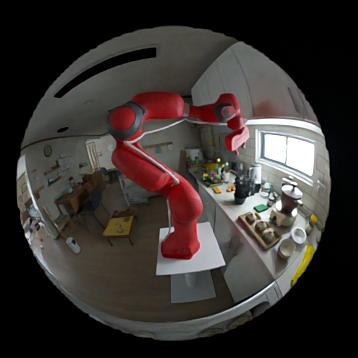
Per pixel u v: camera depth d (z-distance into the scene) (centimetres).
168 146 239.1
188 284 80.1
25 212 118.1
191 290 80.0
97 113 179.7
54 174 175.0
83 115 153.6
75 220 209.9
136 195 276.5
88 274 90.5
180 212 33.3
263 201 70.3
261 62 18.0
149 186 36.0
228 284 67.9
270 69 16.8
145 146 235.0
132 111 24.6
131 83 110.7
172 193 39.1
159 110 32.0
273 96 30.2
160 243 61.8
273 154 79.1
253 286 34.3
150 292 81.6
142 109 27.8
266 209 60.7
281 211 46.4
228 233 71.9
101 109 168.0
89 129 276.6
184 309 59.8
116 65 54.6
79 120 166.9
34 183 99.8
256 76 32.0
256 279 34.1
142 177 34.2
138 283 92.1
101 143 457.5
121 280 93.6
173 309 60.9
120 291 78.4
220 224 85.4
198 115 47.8
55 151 176.2
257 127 81.0
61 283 44.9
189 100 208.1
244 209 68.5
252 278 37.9
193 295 73.9
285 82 14.1
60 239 142.8
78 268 94.2
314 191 30.6
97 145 457.0
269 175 81.2
